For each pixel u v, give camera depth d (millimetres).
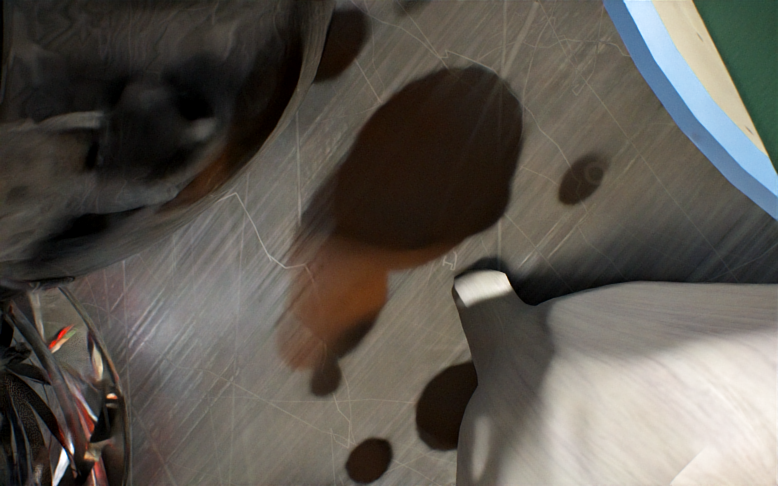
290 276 237
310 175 233
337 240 233
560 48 218
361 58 227
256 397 243
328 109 230
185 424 248
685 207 218
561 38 218
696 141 127
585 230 223
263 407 244
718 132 126
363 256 232
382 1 224
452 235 228
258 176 235
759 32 54
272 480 246
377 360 236
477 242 228
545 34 218
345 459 241
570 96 219
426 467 238
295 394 241
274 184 235
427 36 223
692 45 133
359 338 235
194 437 248
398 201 229
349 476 241
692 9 142
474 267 229
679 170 217
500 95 222
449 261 230
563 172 222
